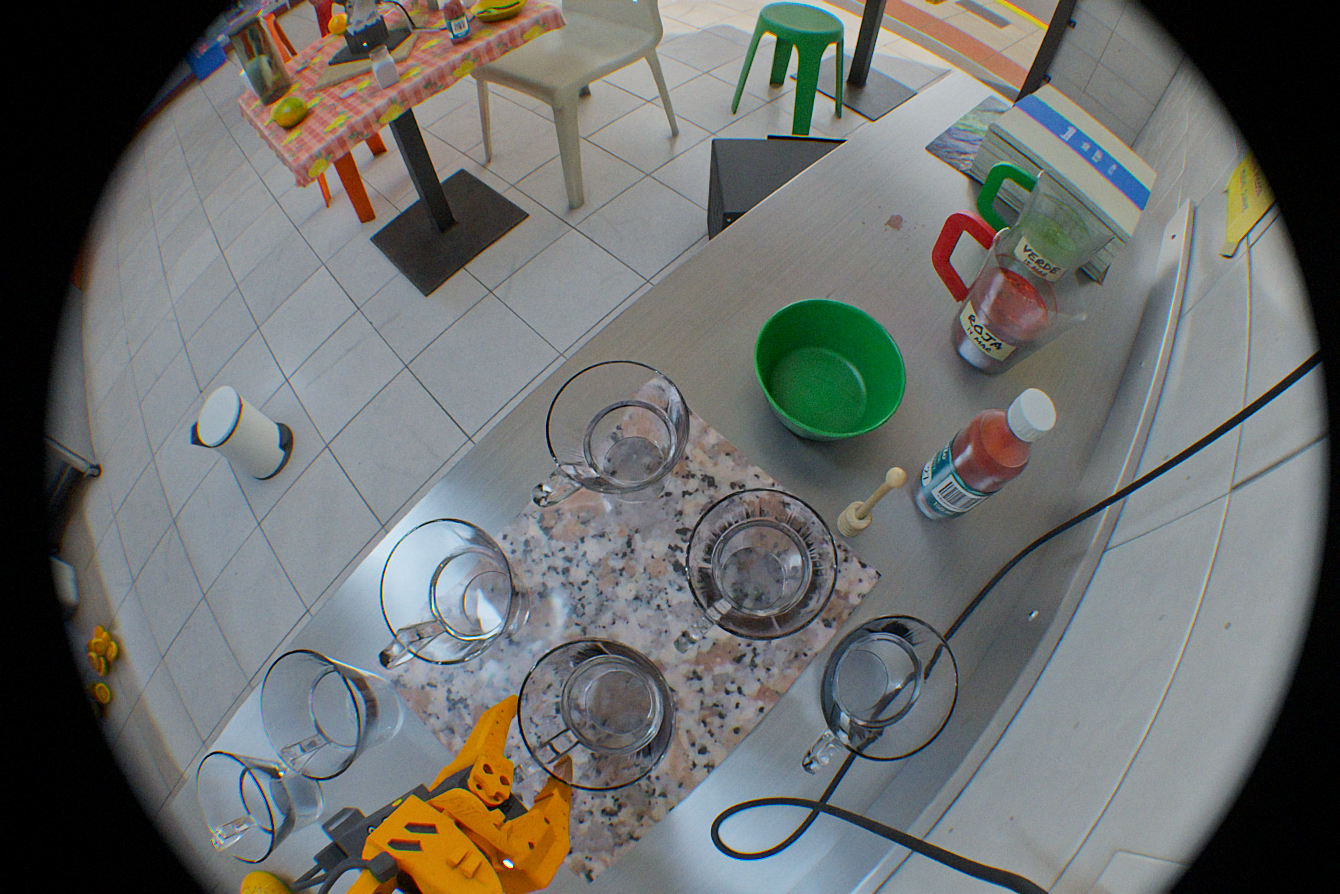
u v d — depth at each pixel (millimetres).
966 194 559
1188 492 263
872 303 496
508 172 1787
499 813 210
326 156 869
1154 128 1260
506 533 415
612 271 1624
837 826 345
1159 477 316
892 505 430
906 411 459
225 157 1995
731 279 500
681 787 354
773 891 327
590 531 417
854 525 398
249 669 1187
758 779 359
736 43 2137
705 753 363
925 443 449
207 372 1514
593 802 348
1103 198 464
